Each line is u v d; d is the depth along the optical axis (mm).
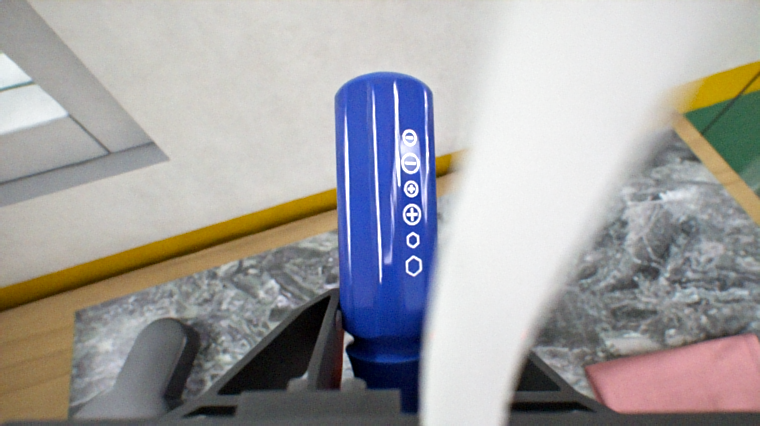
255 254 360
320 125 296
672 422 52
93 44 199
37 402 308
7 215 273
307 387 60
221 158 292
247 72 240
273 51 234
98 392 309
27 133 249
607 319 318
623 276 334
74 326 335
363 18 234
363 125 105
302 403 57
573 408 89
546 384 93
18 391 313
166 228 340
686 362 291
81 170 278
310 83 261
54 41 211
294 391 59
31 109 252
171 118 250
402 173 105
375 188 103
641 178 379
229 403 87
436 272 110
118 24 195
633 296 325
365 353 107
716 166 383
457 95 317
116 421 52
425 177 108
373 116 103
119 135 272
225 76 237
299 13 220
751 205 361
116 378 313
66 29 190
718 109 490
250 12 211
